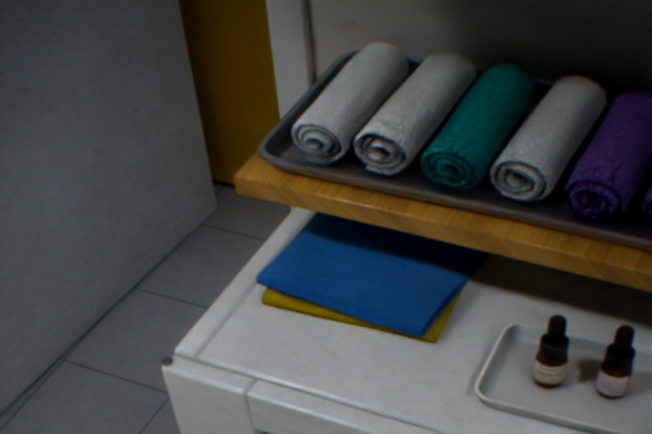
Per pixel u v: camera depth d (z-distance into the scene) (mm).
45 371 2638
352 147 936
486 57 975
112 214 2594
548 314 961
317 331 972
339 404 913
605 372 887
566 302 969
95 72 2321
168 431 2473
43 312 2524
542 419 872
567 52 932
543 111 871
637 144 833
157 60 2487
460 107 892
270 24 1041
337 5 1002
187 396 980
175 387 977
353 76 925
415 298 948
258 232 2917
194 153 2783
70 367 2639
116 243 2658
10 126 2171
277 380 938
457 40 974
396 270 973
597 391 892
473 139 852
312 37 1047
